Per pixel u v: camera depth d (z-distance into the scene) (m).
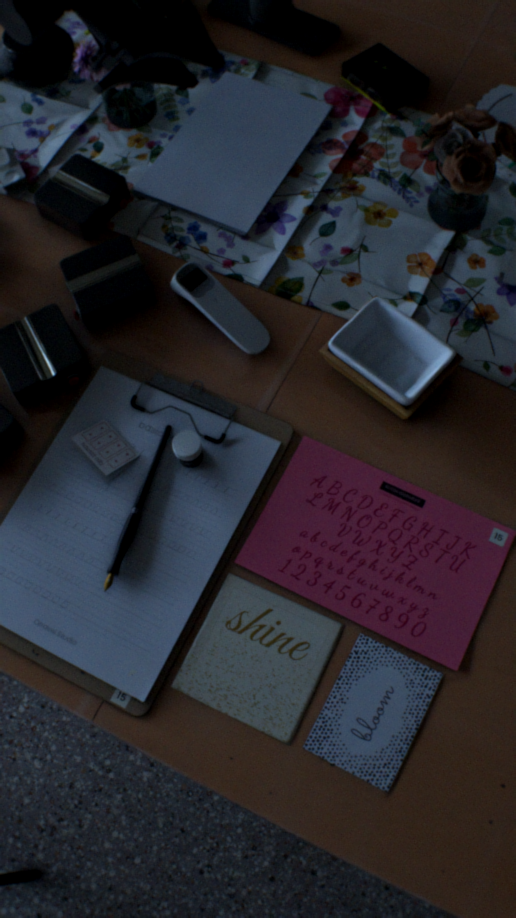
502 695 0.765
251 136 1.053
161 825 1.432
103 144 1.072
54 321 0.920
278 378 0.914
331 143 1.049
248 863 1.398
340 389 0.904
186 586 0.820
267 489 0.862
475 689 0.769
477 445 0.869
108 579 0.827
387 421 0.886
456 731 0.754
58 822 1.442
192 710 0.776
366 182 1.019
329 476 0.863
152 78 0.899
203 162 1.040
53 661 0.799
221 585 0.824
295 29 1.131
